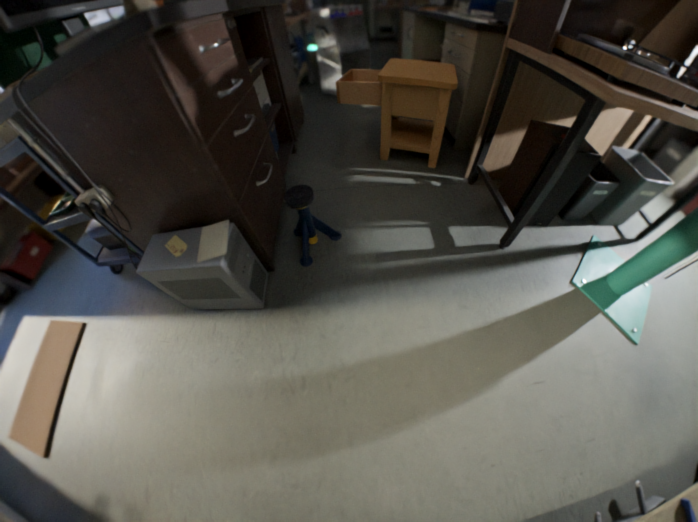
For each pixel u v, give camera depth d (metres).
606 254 0.940
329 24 1.521
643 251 0.666
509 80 0.742
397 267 1.010
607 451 0.514
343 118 1.794
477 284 0.938
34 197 1.309
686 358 0.599
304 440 0.679
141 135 0.438
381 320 0.892
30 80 0.241
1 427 0.586
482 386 0.726
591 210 1.017
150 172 0.535
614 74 0.348
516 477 0.544
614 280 0.816
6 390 0.701
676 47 0.451
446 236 1.080
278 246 1.114
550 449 0.569
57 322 0.933
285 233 1.154
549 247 1.007
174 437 0.672
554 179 0.644
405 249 1.056
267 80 1.096
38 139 0.355
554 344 0.764
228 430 0.696
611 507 0.409
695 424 0.453
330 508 0.556
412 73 0.982
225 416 0.723
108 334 0.905
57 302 1.031
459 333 0.838
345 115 1.825
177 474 0.599
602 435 0.548
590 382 0.660
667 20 0.391
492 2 1.044
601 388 0.638
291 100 1.340
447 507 0.528
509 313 0.857
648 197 0.809
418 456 0.629
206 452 0.650
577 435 0.572
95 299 1.024
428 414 0.699
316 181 1.351
